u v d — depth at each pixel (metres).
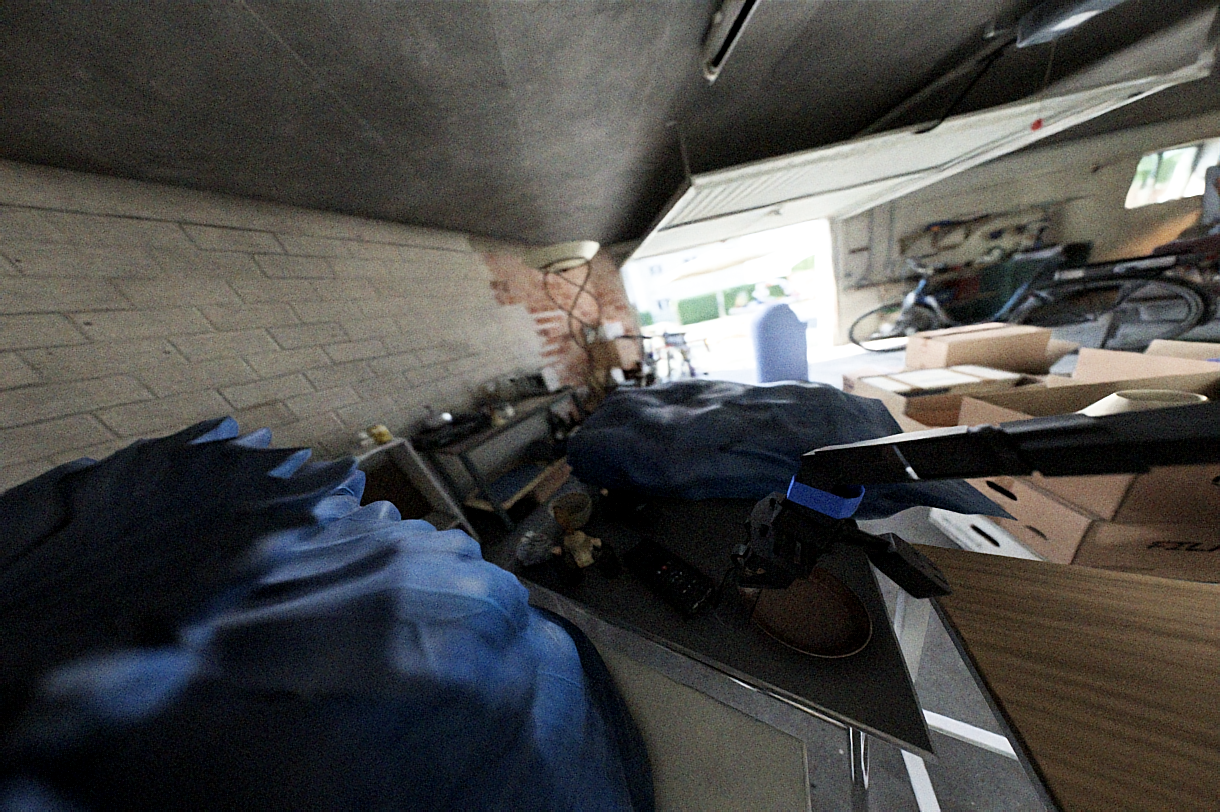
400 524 0.246
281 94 0.788
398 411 1.555
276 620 0.131
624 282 3.384
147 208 0.972
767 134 1.576
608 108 1.115
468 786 0.148
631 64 0.942
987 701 0.283
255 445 0.198
